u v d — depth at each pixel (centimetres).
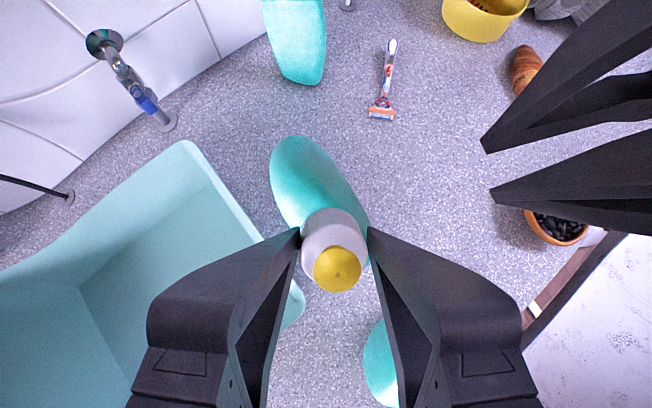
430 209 49.5
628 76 12.3
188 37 47.6
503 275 46.9
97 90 43.1
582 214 10.8
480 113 53.5
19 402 34.0
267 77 55.5
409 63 55.9
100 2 34.7
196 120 53.6
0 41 34.2
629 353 41.1
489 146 13.8
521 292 46.2
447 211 49.4
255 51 56.9
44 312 39.5
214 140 52.6
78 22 35.0
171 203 48.2
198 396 6.1
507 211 49.3
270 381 43.7
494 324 6.9
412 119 53.2
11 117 39.2
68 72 38.1
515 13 52.6
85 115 44.8
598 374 40.4
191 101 54.5
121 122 52.0
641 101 11.5
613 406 39.7
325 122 53.2
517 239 48.2
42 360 36.4
